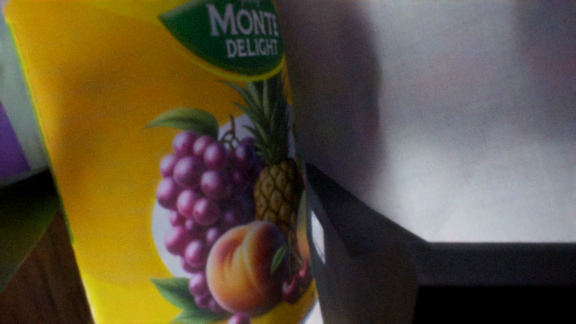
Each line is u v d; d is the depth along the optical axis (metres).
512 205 0.122
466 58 0.117
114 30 0.079
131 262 0.091
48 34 0.082
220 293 0.094
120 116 0.083
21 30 0.086
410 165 0.132
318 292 0.091
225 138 0.090
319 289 0.090
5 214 0.095
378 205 0.141
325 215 0.076
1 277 0.095
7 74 0.210
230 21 0.089
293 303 0.108
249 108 0.094
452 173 0.127
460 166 0.126
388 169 0.136
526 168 0.118
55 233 0.212
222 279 0.094
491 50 0.114
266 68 0.099
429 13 0.118
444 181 0.129
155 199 0.087
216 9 0.086
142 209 0.087
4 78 0.212
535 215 0.120
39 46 0.084
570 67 0.107
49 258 0.209
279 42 0.107
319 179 0.097
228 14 0.088
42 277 0.205
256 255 0.098
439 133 0.126
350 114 0.136
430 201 0.132
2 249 0.095
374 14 0.125
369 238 0.064
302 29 0.136
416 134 0.129
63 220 0.216
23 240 0.101
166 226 0.088
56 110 0.087
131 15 0.079
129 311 0.095
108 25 0.079
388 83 0.128
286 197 0.105
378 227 0.069
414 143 0.130
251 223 0.096
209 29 0.086
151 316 0.094
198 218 0.090
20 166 0.227
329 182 0.094
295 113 0.145
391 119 0.131
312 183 0.094
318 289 0.091
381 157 0.136
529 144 0.116
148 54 0.081
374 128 0.134
